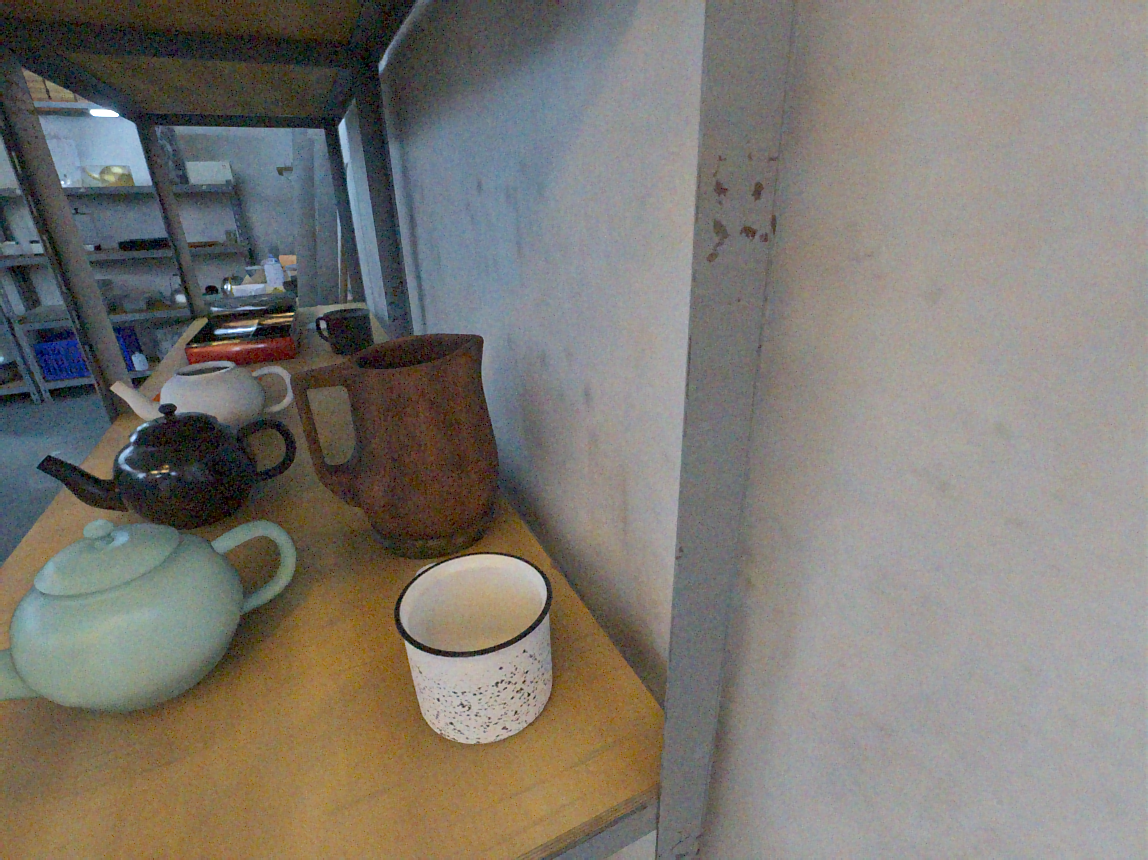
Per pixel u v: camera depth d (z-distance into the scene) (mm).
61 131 3614
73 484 480
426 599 343
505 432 639
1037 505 155
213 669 368
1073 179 132
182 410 671
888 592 207
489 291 587
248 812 280
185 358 1106
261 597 398
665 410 324
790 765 283
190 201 4084
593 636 399
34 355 3968
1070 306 139
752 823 327
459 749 316
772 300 231
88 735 320
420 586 338
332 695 350
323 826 275
